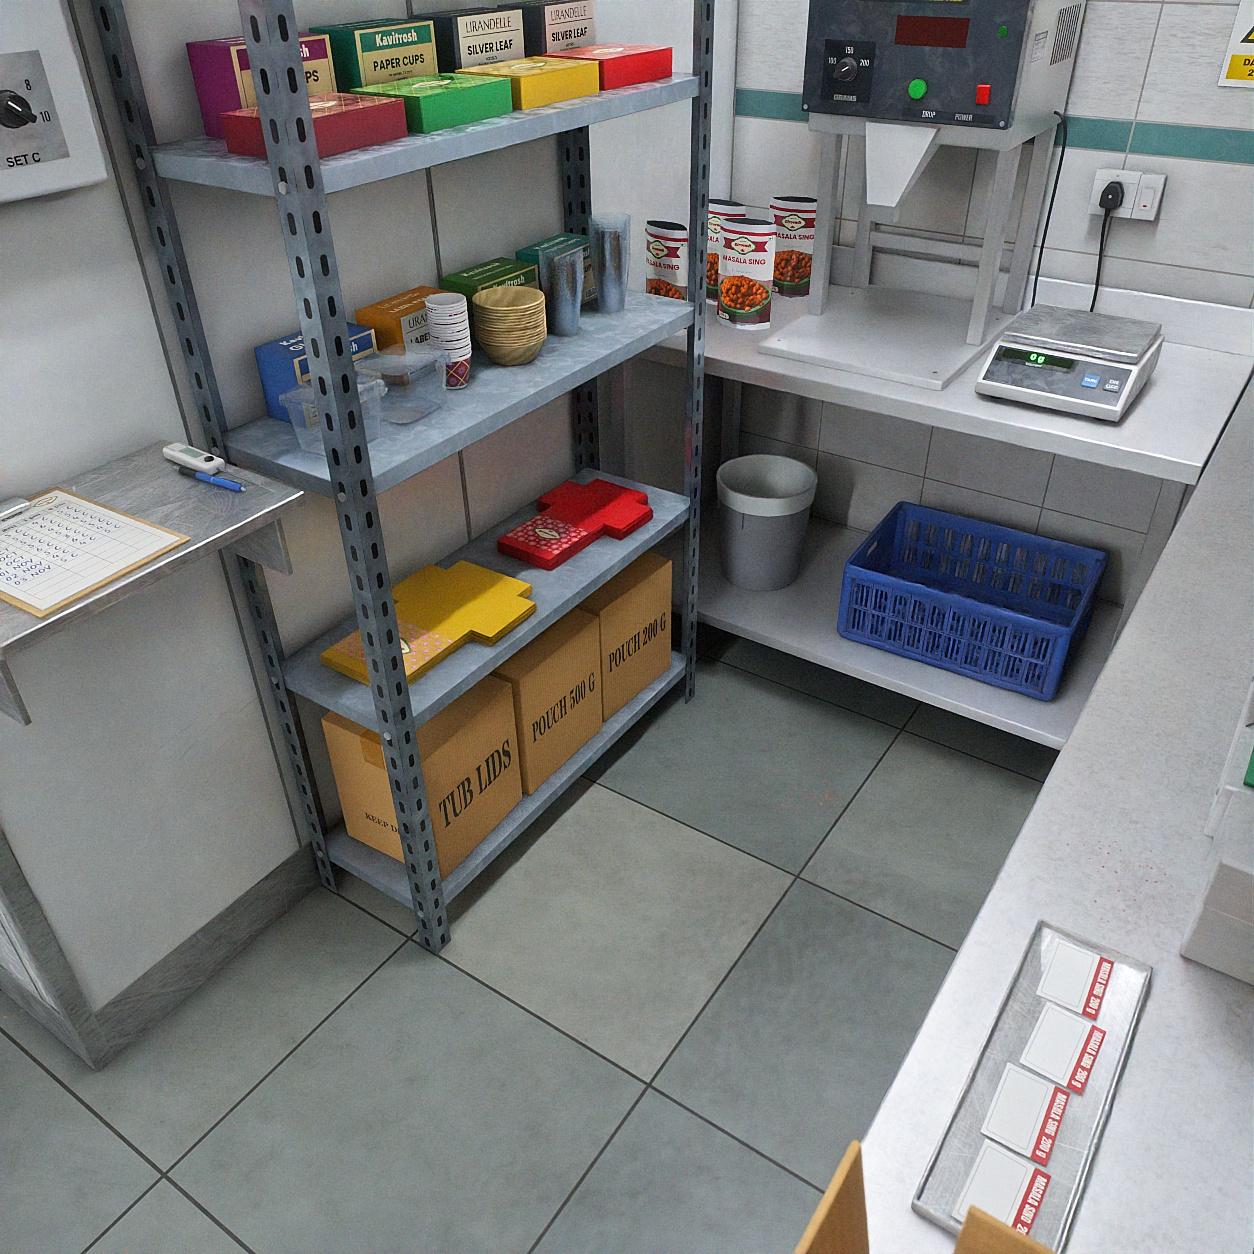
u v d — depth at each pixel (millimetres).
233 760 1837
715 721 2541
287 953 1997
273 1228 1584
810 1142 1681
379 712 1673
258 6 1107
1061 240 2254
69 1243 1570
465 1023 1868
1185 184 2078
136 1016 1833
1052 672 2214
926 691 2305
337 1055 1820
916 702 2590
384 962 1977
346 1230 1580
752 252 2226
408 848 1844
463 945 2007
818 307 2314
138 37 1319
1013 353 1967
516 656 2059
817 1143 1680
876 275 2502
